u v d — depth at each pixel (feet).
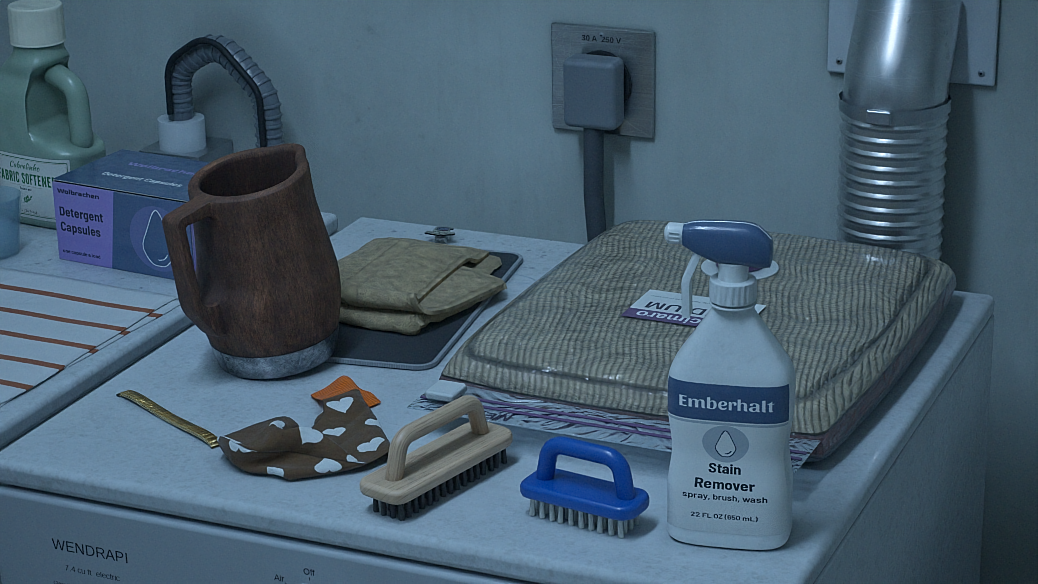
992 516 7.876
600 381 6.151
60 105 7.954
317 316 6.544
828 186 7.716
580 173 8.079
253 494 5.891
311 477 5.982
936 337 6.824
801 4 7.540
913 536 6.472
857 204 7.314
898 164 7.208
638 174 7.988
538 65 8.004
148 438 6.238
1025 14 7.251
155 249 7.419
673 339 6.366
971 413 7.029
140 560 6.018
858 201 7.307
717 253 5.339
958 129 7.466
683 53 7.768
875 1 7.220
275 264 6.444
